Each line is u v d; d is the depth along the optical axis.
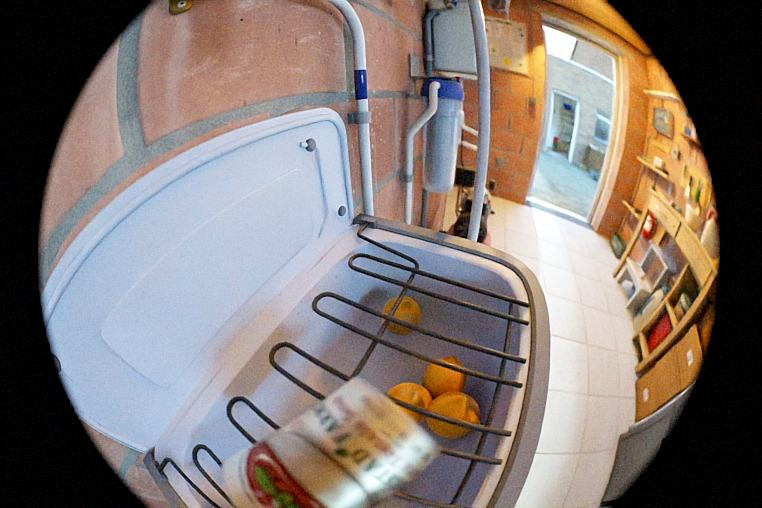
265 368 0.215
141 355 0.091
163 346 0.116
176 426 0.105
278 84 0.171
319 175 0.272
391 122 0.425
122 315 0.076
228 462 0.063
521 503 0.272
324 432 0.083
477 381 0.271
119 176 0.066
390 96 0.388
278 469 0.062
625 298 0.899
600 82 2.180
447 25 0.364
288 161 0.217
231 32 0.087
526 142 1.564
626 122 0.729
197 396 0.143
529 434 0.112
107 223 0.058
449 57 0.443
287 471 0.062
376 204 0.480
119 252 0.074
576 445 0.379
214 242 0.161
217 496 0.073
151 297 0.105
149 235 0.100
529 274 0.261
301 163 0.236
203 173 0.133
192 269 0.143
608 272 1.131
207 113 0.120
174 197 0.114
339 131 0.272
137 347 0.088
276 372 0.234
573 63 2.394
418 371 0.311
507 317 0.214
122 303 0.077
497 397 0.153
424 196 0.761
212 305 0.169
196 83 0.094
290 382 0.262
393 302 0.334
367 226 0.360
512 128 1.557
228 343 0.196
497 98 1.446
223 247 0.171
